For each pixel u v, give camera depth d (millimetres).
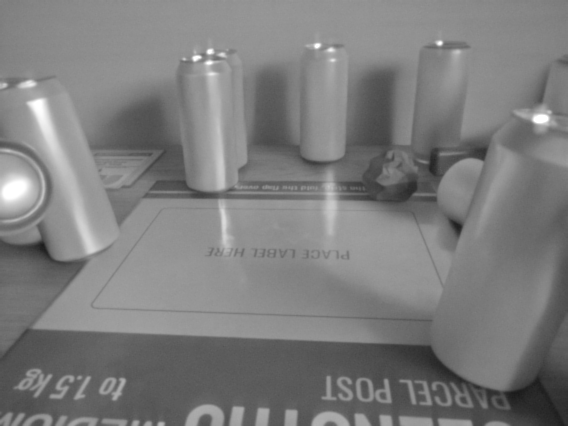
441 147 572
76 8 722
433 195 554
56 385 300
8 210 312
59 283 408
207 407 280
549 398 278
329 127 639
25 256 454
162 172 658
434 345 293
